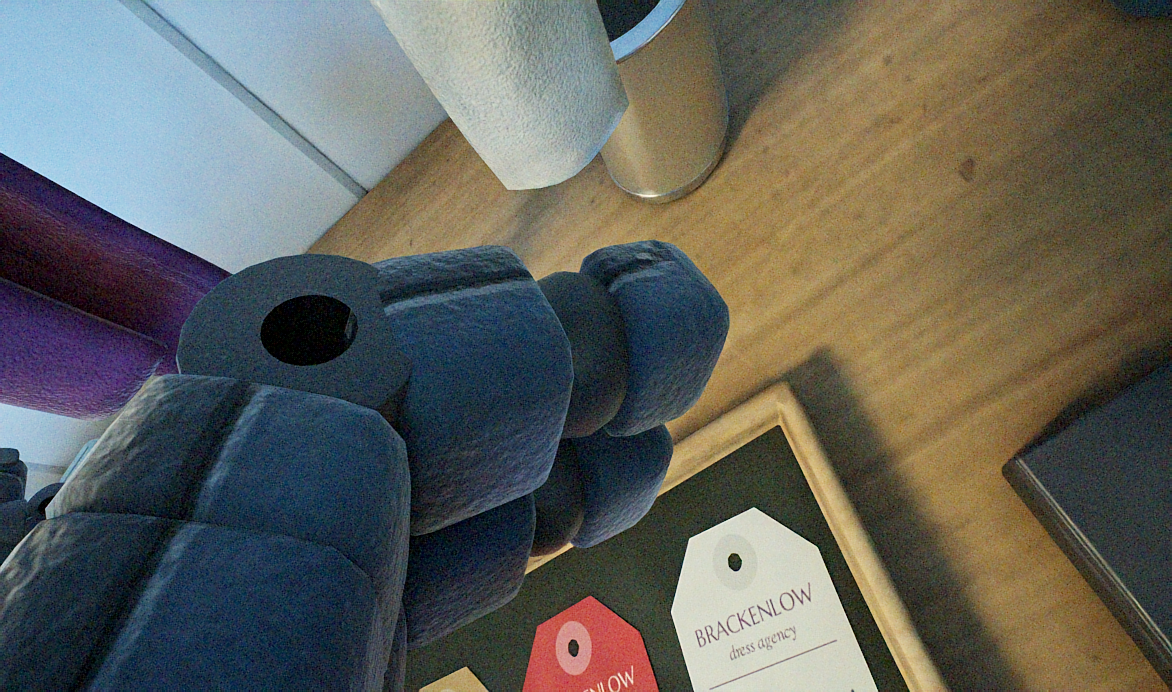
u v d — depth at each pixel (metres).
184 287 0.145
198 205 0.258
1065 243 0.139
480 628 0.178
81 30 0.194
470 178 0.251
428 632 0.056
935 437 0.140
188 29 0.206
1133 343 0.128
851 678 0.129
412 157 0.276
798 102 0.185
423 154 0.273
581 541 0.068
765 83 0.193
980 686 0.123
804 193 0.175
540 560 0.174
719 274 0.180
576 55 0.110
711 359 0.057
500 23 0.096
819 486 0.136
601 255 0.056
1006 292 0.142
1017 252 0.143
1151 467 0.109
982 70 0.160
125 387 0.129
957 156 0.157
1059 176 0.144
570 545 0.172
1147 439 0.110
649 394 0.054
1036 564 0.124
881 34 0.178
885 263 0.157
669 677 0.148
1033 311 0.138
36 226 0.121
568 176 0.133
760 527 0.148
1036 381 0.134
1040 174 0.146
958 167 0.156
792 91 0.187
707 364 0.057
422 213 0.260
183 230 0.264
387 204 0.275
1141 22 0.145
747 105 0.194
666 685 0.148
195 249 0.274
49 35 0.192
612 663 0.155
